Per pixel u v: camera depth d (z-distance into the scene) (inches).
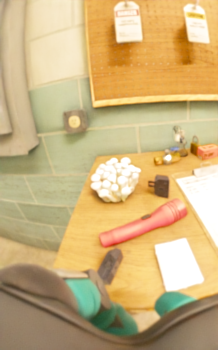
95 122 20.96
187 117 21.04
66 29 15.99
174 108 20.47
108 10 14.49
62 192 25.49
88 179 16.56
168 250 7.27
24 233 32.16
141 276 6.02
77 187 25.01
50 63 17.63
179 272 5.70
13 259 28.20
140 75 17.91
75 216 10.98
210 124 21.39
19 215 28.94
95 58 16.95
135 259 7.19
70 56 17.49
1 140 17.20
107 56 16.92
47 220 28.93
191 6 12.67
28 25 14.89
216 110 20.58
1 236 35.23
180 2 14.01
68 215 27.92
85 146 22.27
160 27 15.53
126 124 21.28
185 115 20.85
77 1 14.26
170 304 2.06
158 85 18.39
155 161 18.48
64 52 17.20
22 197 26.40
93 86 18.26
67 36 16.33
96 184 11.38
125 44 16.40
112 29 15.58
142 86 18.42
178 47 16.52
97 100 18.94
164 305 2.13
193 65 17.37
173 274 5.66
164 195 12.47
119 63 17.30
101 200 12.97
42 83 18.61
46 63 17.57
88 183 15.77
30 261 29.52
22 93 17.31
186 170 16.51
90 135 21.66
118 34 14.28
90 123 21.00
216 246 6.88
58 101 19.70
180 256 6.71
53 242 32.70
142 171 17.42
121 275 6.15
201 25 13.63
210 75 17.80
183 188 13.22
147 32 15.82
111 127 21.39
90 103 20.00
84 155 22.81
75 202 26.40
